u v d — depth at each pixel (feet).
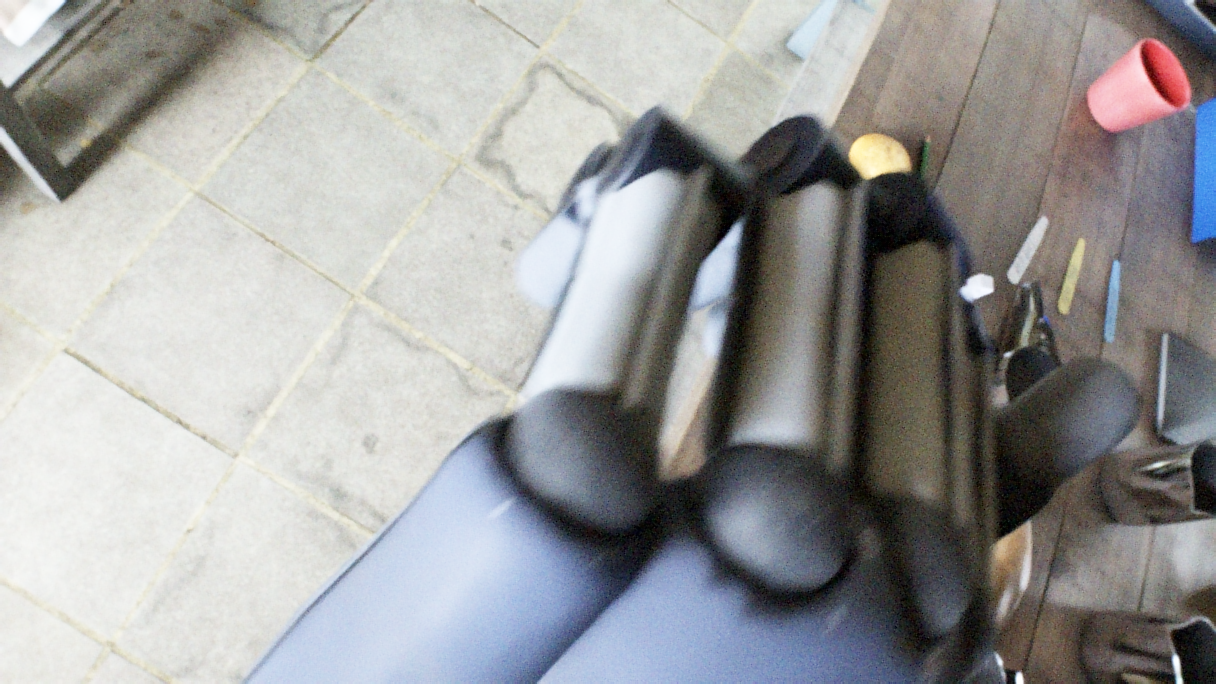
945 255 0.333
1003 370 2.202
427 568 0.201
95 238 4.058
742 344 0.259
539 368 0.225
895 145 2.631
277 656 0.234
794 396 0.239
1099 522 2.677
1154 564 2.734
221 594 3.842
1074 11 3.502
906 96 2.885
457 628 0.199
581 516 0.199
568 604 0.199
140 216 4.178
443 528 0.200
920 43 3.003
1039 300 2.738
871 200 0.310
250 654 3.816
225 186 4.396
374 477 4.283
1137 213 3.251
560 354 0.225
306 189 4.570
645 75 5.711
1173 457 2.478
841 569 0.235
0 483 3.585
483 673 0.204
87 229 4.054
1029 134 3.105
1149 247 3.220
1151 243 3.233
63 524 3.649
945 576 0.244
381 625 0.207
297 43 4.787
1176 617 2.286
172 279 4.155
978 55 3.122
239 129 4.513
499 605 0.196
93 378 3.877
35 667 3.433
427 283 4.691
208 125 4.450
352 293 4.518
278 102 4.647
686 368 4.295
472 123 5.087
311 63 4.788
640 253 0.243
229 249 4.313
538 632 0.201
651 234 0.248
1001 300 2.779
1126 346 2.984
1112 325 2.974
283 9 4.812
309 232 4.510
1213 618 2.787
